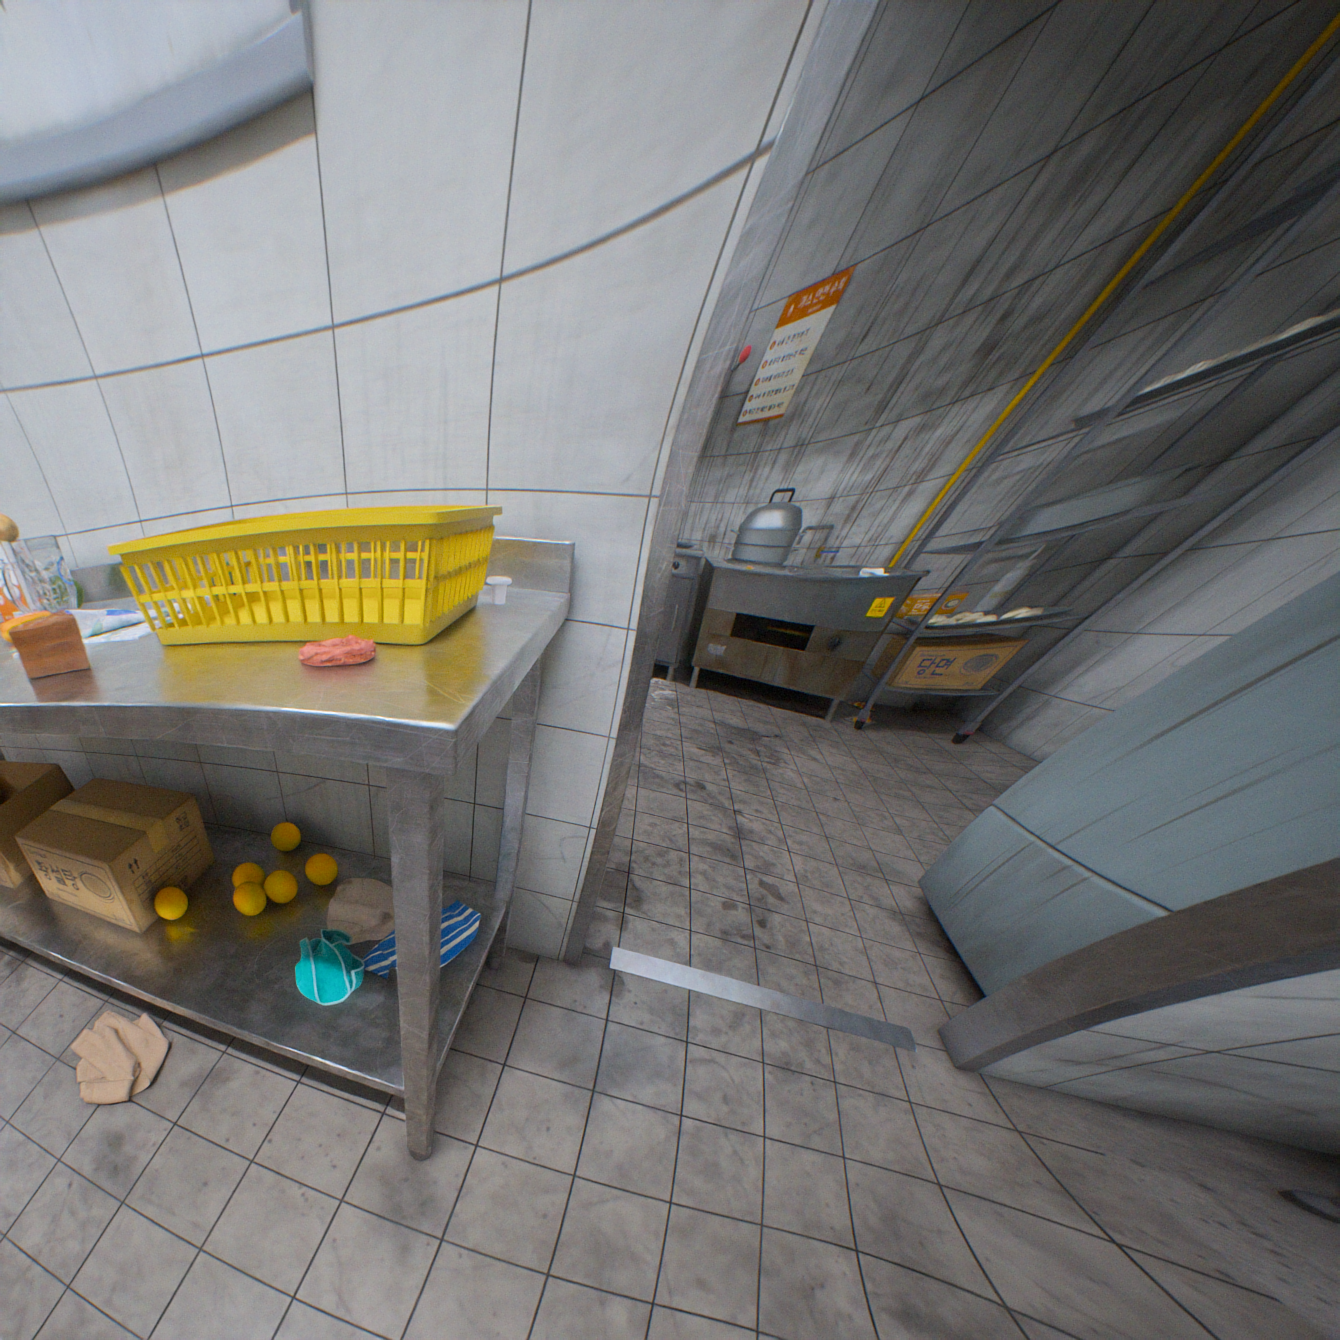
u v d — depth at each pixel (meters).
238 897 1.103
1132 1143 0.899
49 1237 0.876
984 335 2.034
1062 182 1.906
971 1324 0.706
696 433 0.546
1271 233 1.918
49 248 0.684
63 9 0.576
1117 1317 0.725
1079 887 1.000
